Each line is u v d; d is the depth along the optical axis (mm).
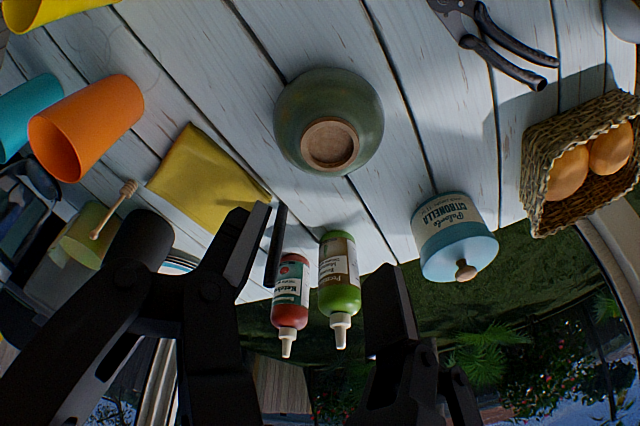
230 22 180
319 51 199
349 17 177
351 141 211
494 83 203
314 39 191
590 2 106
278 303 351
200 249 424
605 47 134
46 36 151
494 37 160
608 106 157
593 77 165
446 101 223
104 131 172
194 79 216
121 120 194
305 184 309
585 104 187
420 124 244
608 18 97
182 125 252
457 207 282
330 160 226
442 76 206
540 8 137
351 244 353
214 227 370
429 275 303
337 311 290
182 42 189
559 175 213
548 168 188
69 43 167
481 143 253
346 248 342
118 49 184
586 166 197
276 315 339
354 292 296
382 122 218
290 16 177
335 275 309
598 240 274
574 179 208
